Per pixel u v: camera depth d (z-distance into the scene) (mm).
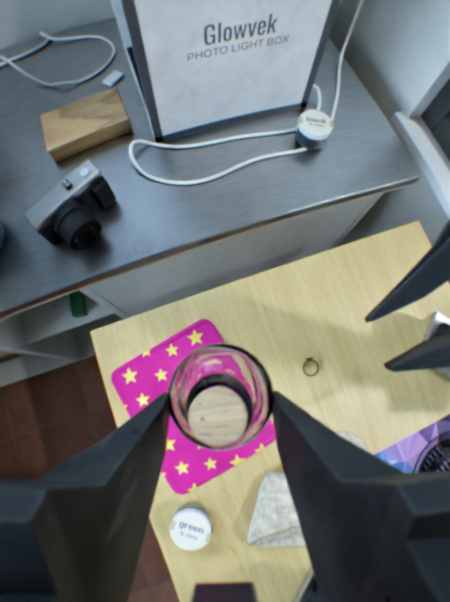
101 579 60
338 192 445
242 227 432
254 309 445
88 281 416
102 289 549
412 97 517
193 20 289
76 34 520
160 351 427
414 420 413
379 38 531
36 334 749
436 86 476
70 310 765
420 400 419
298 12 313
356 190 447
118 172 446
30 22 506
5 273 408
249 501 386
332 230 689
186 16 282
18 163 449
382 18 508
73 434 1097
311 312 445
